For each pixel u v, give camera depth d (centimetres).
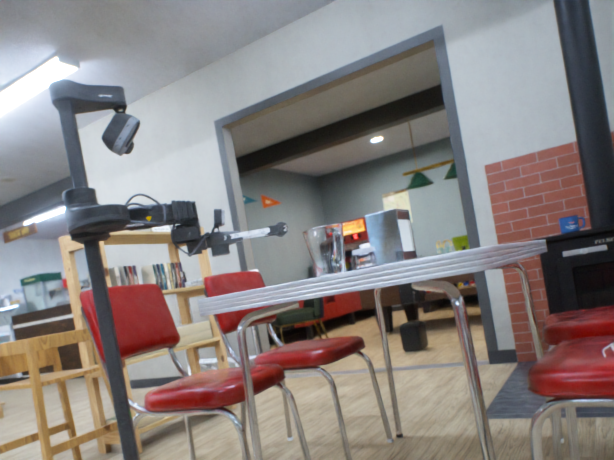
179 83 466.3
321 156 842.7
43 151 589.1
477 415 111.0
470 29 335.7
